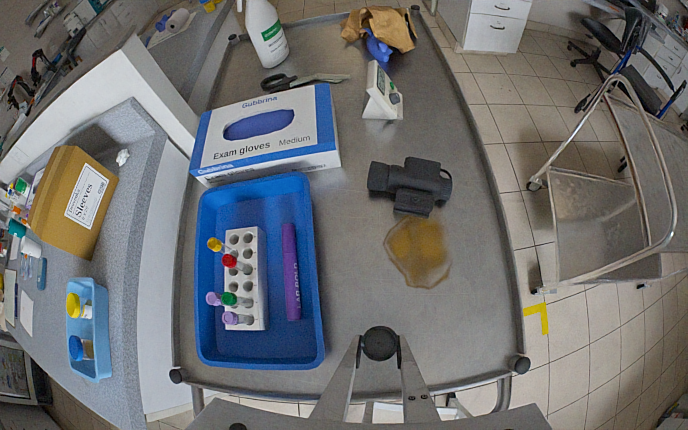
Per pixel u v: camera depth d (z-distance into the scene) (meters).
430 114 0.452
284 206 0.415
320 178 0.429
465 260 0.350
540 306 1.006
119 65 0.332
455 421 0.067
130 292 0.372
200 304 0.332
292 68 0.548
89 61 0.309
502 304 0.317
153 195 0.476
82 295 0.353
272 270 0.379
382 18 0.468
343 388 0.125
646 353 0.671
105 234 0.405
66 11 1.581
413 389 0.120
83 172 0.355
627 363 0.710
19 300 0.380
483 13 1.260
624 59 0.890
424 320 0.328
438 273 0.349
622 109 0.530
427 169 0.370
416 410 0.102
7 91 1.015
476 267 0.344
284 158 0.394
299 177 0.383
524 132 1.378
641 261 0.740
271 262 0.383
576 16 1.483
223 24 0.751
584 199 0.933
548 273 1.059
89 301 0.334
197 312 0.323
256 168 0.410
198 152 0.401
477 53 1.677
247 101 0.430
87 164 0.362
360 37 0.567
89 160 0.366
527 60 1.626
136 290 0.388
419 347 0.314
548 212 1.175
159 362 0.393
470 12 1.270
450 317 0.324
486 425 0.061
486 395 0.895
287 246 0.367
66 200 0.320
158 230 0.482
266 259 0.384
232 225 0.415
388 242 0.376
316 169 0.431
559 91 1.477
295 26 0.626
